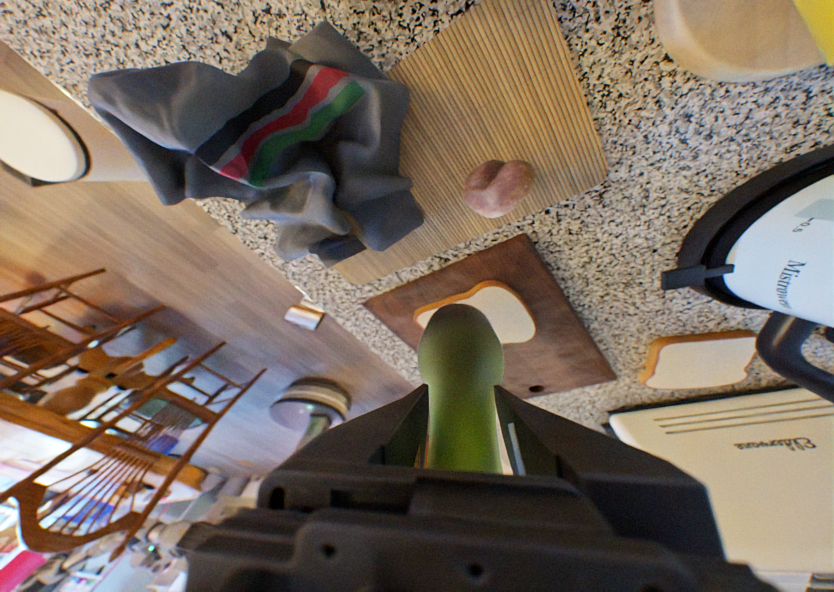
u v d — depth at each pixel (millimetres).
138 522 1015
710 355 297
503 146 202
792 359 208
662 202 219
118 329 1348
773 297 194
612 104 184
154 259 1373
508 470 844
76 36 188
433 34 171
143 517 1033
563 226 238
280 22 174
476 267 256
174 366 1730
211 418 1468
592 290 274
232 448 2772
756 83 171
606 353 326
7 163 725
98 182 1148
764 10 141
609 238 240
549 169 208
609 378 333
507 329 283
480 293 259
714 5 142
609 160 204
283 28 176
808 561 213
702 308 275
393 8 166
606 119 189
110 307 1625
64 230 1314
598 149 197
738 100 177
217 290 1462
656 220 227
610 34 164
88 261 1421
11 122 647
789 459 263
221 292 1469
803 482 247
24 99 625
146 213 1217
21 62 913
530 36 165
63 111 679
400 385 1840
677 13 146
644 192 215
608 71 174
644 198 218
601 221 232
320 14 170
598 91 181
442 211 236
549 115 188
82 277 1344
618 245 243
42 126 649
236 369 1902
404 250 262
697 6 143
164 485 1140
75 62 197
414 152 210
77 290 1562
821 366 308
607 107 185
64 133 663
